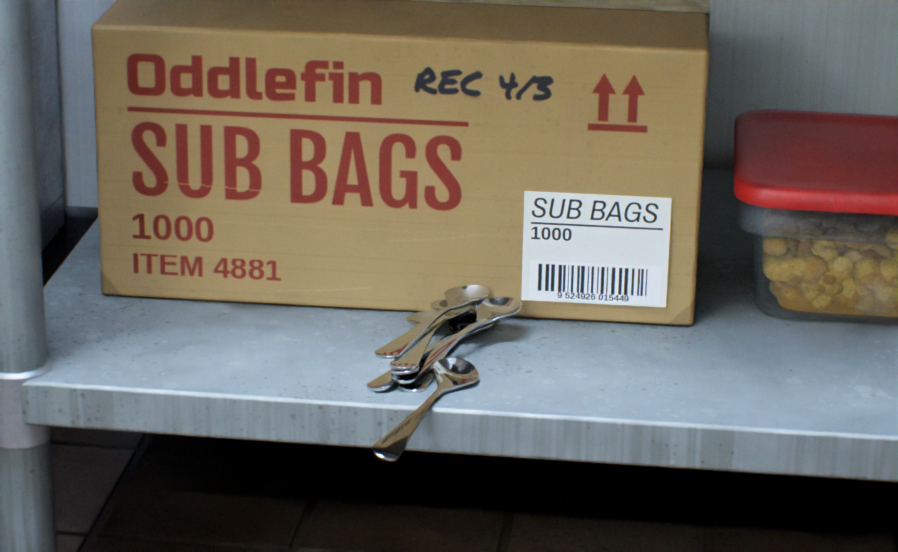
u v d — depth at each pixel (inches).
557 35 61.47
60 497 72.24
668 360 61.12
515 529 70.75
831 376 60.29
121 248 64.19
